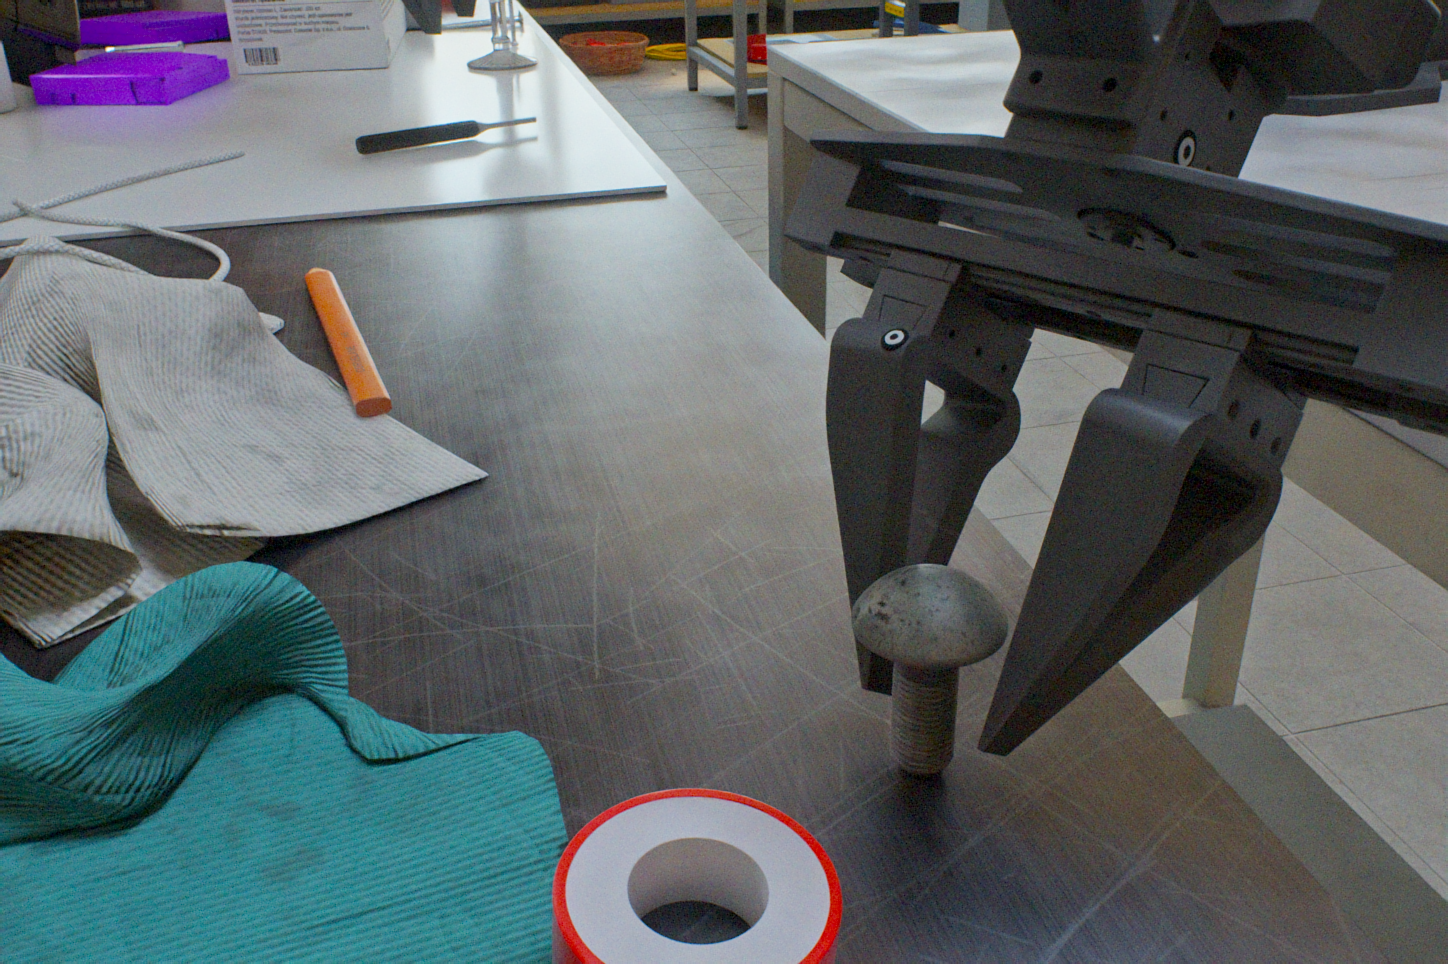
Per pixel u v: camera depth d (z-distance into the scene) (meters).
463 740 0.289
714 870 0.240
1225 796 0.271
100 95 0.949
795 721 0.296
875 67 0.859
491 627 0.333
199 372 0.450
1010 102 0.251
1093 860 0.255
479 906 0.246
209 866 0.256
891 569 0.281
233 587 0.292
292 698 0.304
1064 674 0.261
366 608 0.342
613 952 0.212
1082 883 0.249
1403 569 1.960
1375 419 0.386
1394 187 0.567
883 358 0.272
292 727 0.295
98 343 0.407
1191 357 0.237
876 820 0.266
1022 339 0.299
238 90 0.997
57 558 0.358
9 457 0.351
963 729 0.292
